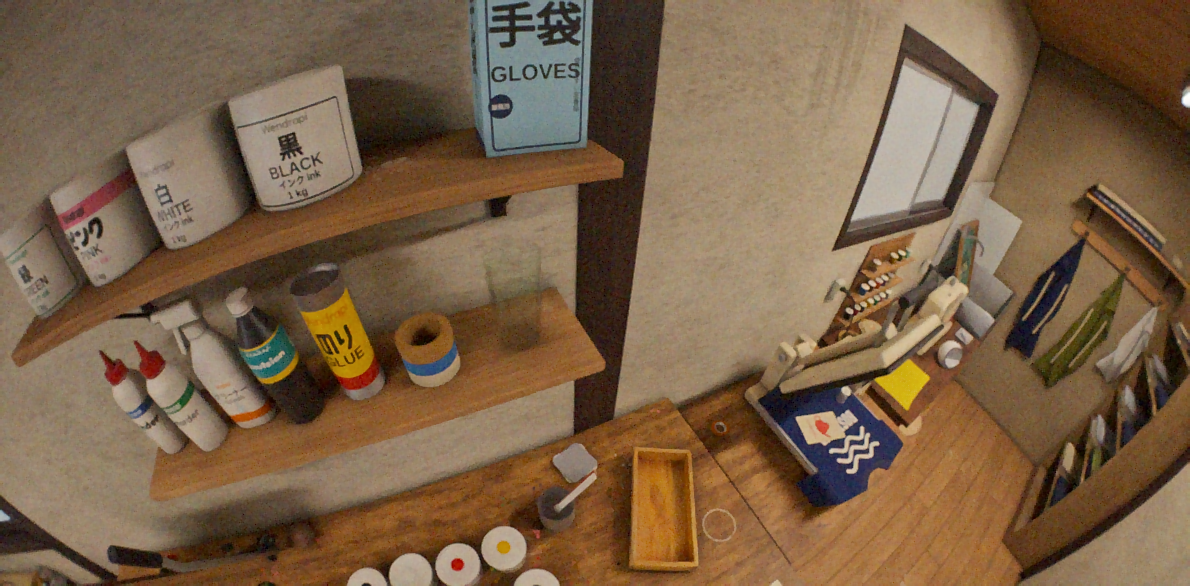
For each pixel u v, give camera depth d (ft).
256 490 2.230
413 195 1.025
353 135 1.070
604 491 3.138
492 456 3.239
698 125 2.043
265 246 0.881
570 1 0.976
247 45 0.896
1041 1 2.028
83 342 1.005
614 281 2.527
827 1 1.748
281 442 1.441
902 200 4.059
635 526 2.757
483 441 3.043
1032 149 4.469
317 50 1.056
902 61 2.312
